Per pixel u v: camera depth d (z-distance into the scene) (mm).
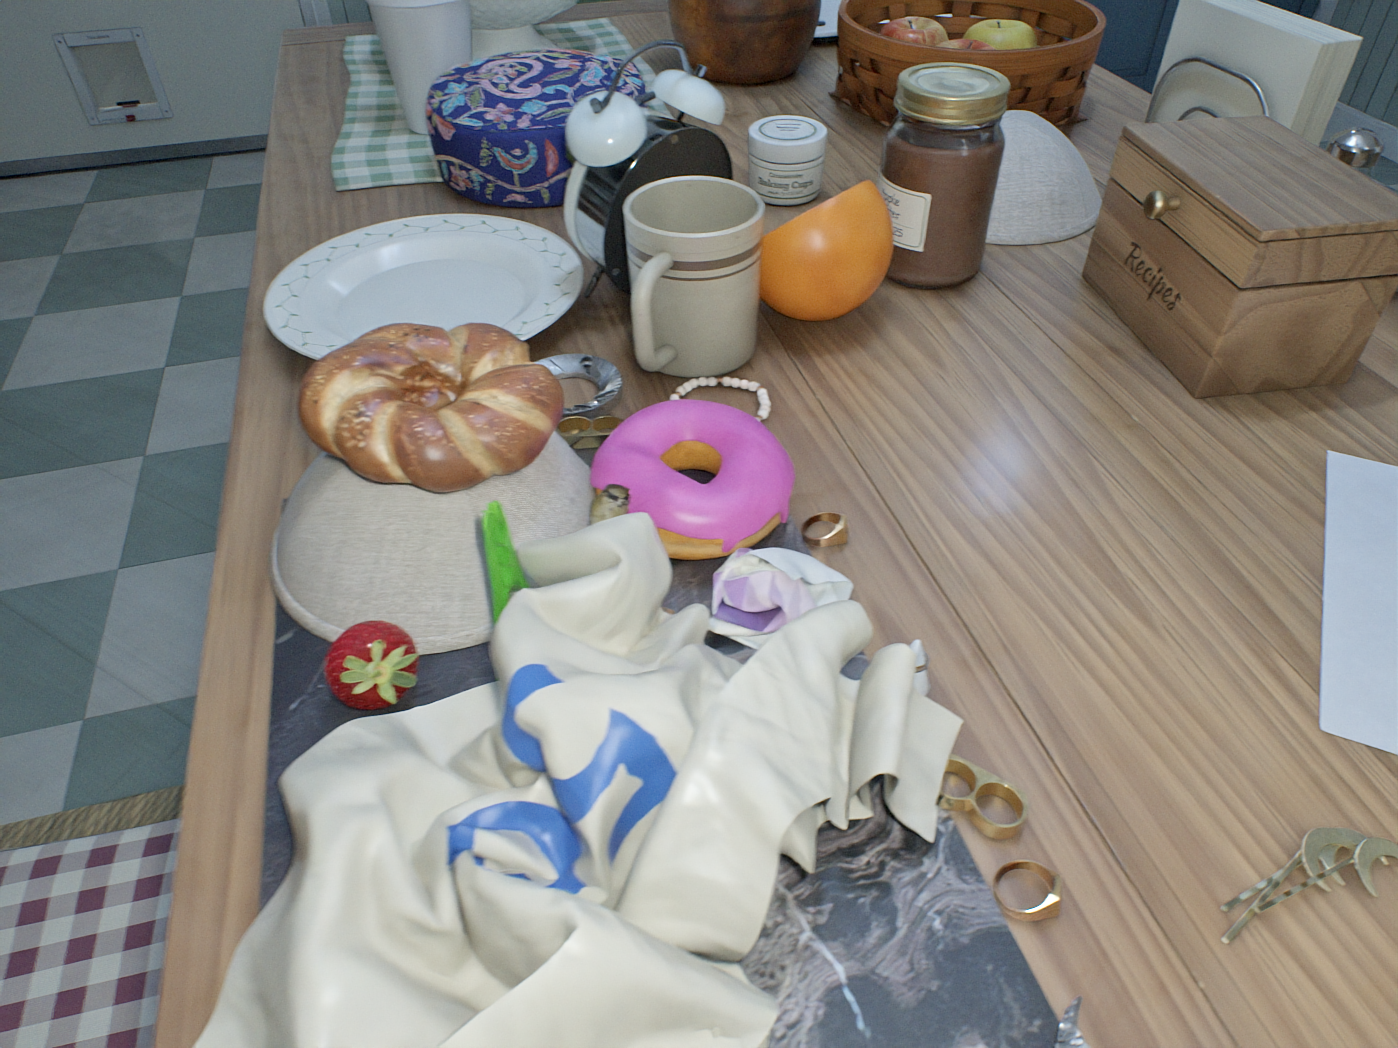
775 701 329
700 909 299
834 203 575
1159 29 2724
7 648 1426
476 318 645
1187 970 331
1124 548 483
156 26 2569
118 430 1823
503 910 279
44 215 2521
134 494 1684
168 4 2545
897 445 547
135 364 1990
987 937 338
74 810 718
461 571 431
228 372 1965
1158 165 588
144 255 2350
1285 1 2778
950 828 369
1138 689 418
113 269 2298
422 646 433
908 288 680
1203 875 355
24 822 711
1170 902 348
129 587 1516
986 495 514
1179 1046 312
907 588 464
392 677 396
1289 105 706
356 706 400
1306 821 371
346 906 298
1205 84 772
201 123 2747
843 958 333
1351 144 656
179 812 716
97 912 626
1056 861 360
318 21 2655
